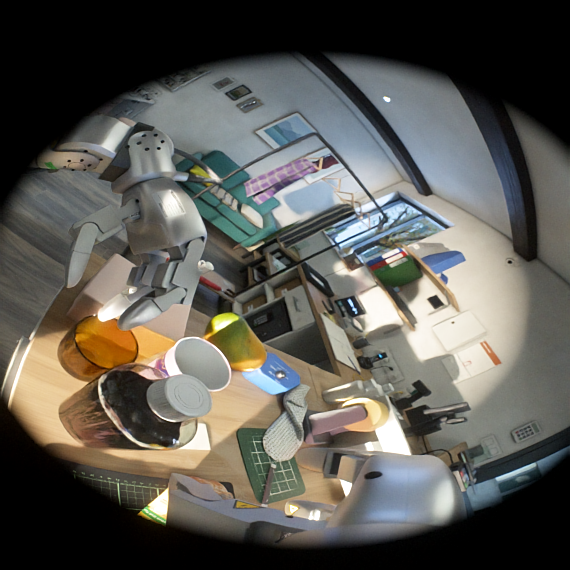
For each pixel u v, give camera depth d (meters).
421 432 1.151
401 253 2.150
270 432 0.433
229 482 0.284
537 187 1.109
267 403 0.509
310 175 3.190
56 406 0.185
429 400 1.566
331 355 1.496
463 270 2.063
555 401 1.076
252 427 0.424
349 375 1.479
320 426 0.512
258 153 2.828
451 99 0.992
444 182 2.334
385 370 1.871
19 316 0.755
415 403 1.601
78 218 1.346
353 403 0.530
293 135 2.666
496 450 1.082
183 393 0.139
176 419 0.133
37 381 0.183
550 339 1.339
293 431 0.478
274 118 2.437
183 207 0.183
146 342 0.320
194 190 2.453
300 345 1.944
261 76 1.867
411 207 3.206
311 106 2.346
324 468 0.139
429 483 0.056
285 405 0.525
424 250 2.139
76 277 0.150
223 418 0.389
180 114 2.128
